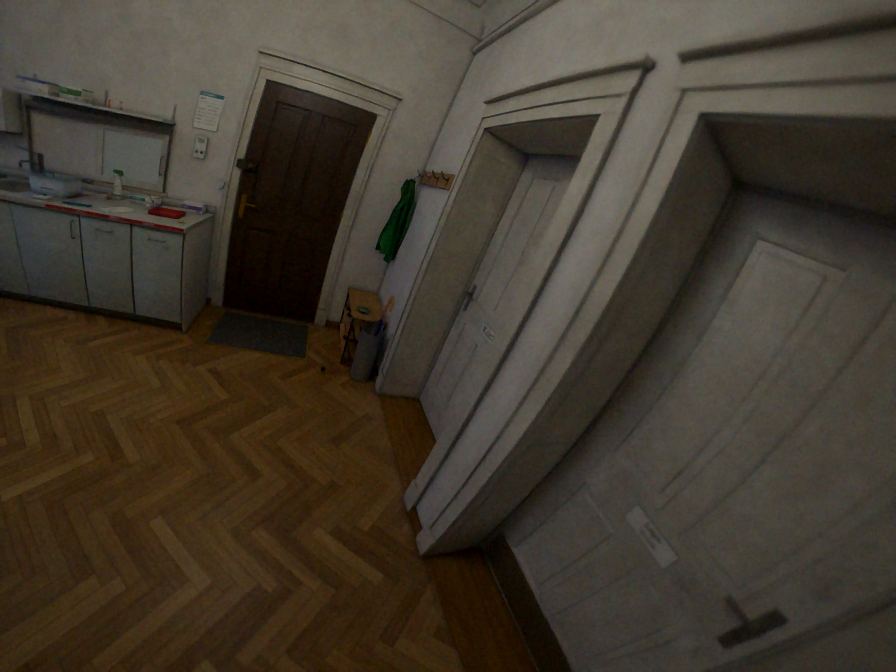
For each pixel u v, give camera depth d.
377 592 1.116
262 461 1.462
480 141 1.600
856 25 0.195
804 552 0.398
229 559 0.951
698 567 0.608
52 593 0.484
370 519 1.456
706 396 0.738
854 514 0.335
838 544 0.341
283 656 0.729
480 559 1.456
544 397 0.906
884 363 0.334
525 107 1.186
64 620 0.456
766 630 0.394
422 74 1.983
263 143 1.912
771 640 0.378
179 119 1.535
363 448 1.880
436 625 1.057
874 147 0.242
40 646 0.374
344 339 2.773
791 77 0.304
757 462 0.558
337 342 2.846
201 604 0.745
